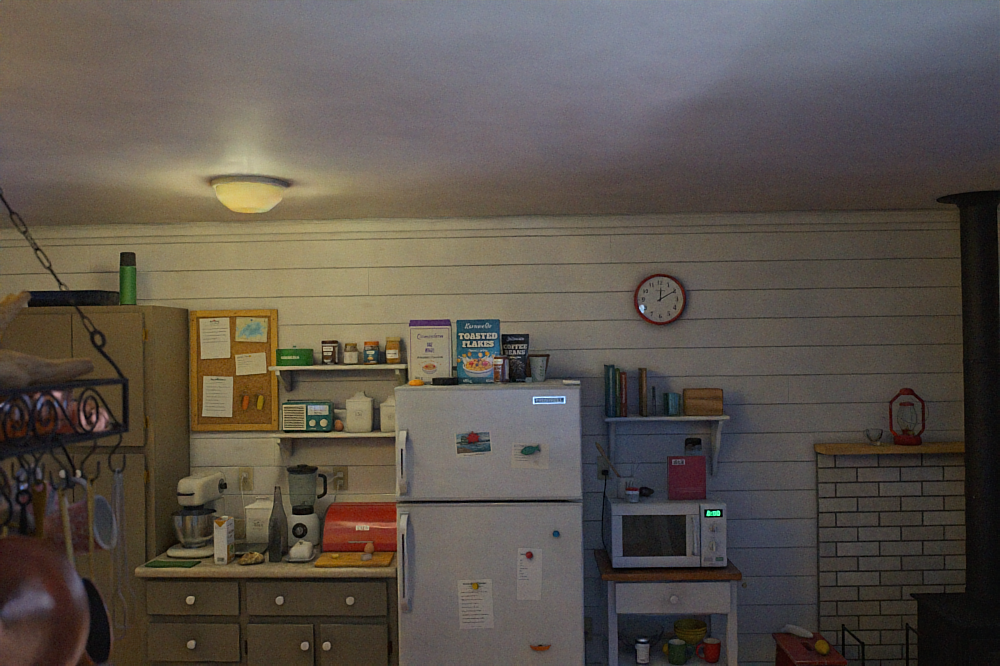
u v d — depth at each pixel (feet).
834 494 13.841
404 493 11.700
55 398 3.857
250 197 10.665
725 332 14.025
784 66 6.584
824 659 12.377
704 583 12.407
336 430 13.841
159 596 12.236
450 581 11.682
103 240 14.402
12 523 4.204
